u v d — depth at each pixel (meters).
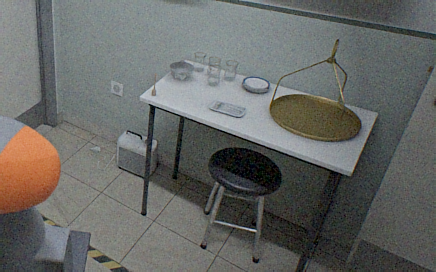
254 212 2.212
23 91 2.793
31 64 2.771
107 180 2.576
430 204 1.703
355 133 1.676
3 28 2.479
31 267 0.924
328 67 1.847
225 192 2.458
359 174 1.954
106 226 2.289
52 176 0.797
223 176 1.936
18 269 0.910
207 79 2.061
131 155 2.530
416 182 1.702
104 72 2.663
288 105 1.848
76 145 2.865
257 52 2.007
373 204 1.841
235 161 2.004
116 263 2.099
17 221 0.911
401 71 1.694
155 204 2.405
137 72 2.497
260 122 1.761
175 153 2.481
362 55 1.752
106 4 2.437
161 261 2.101
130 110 2.656
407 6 1.601
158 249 2.158
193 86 2.013
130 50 2.464
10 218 0.908
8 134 0.785
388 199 1.794
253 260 2.080
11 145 0.757
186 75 2.101
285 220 2.285
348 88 1.833
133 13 2.347
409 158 1.683
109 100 2.736
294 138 1.669
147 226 2.279
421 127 1.616
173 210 2.364
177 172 2.543
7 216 0.907
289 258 2.096
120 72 2.580
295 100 1.877
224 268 2.060
